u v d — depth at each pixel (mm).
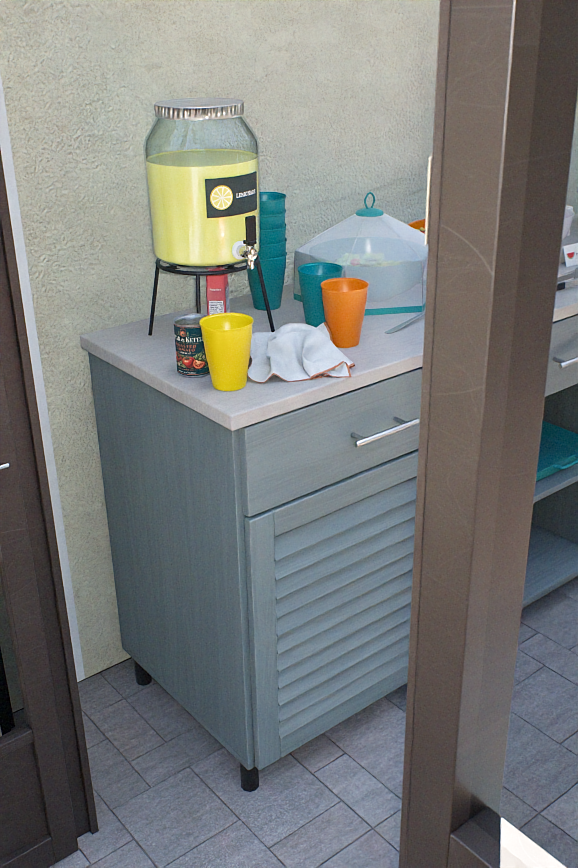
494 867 783
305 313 1952
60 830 1810
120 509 2069
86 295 1992
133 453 1935
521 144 577
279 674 1874
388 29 2265
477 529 686
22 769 1720
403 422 1806
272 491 1683
